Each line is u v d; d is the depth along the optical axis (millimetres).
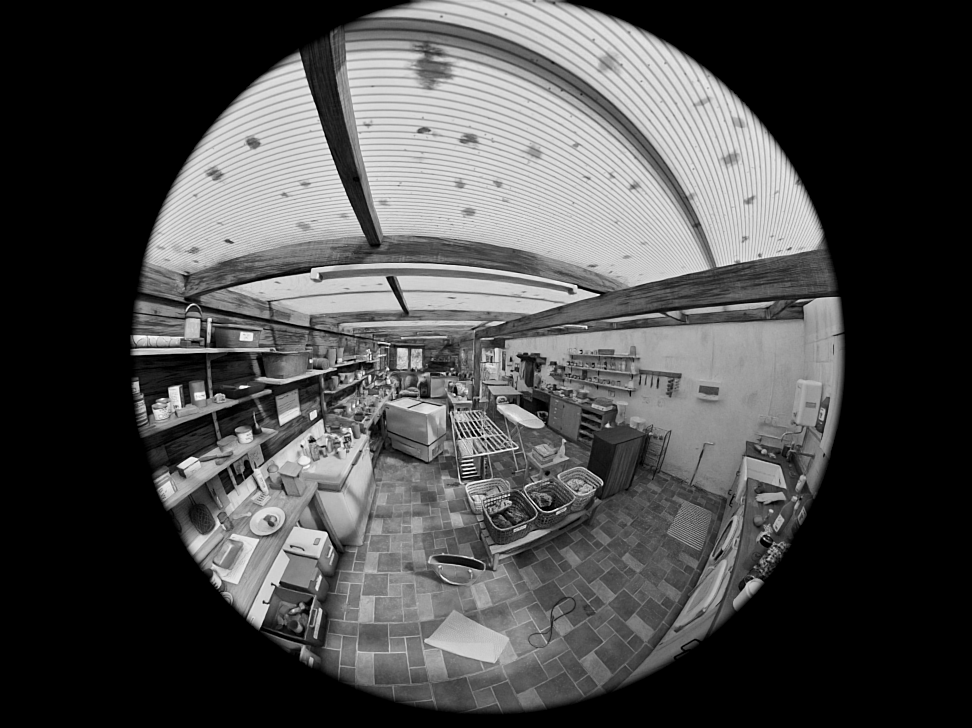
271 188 164
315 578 388
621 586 573
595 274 907
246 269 319
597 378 3321
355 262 508
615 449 1653
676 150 132
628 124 131
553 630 379
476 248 661
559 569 908
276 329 961
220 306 381
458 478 2342
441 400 6553
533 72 83
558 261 805
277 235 324
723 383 1249
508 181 354
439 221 515
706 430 1384
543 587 757
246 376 642
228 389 420
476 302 1723
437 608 569
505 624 470
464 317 2068
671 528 909
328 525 799
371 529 1194
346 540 897
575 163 269
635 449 1720
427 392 6657
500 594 726
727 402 1164
